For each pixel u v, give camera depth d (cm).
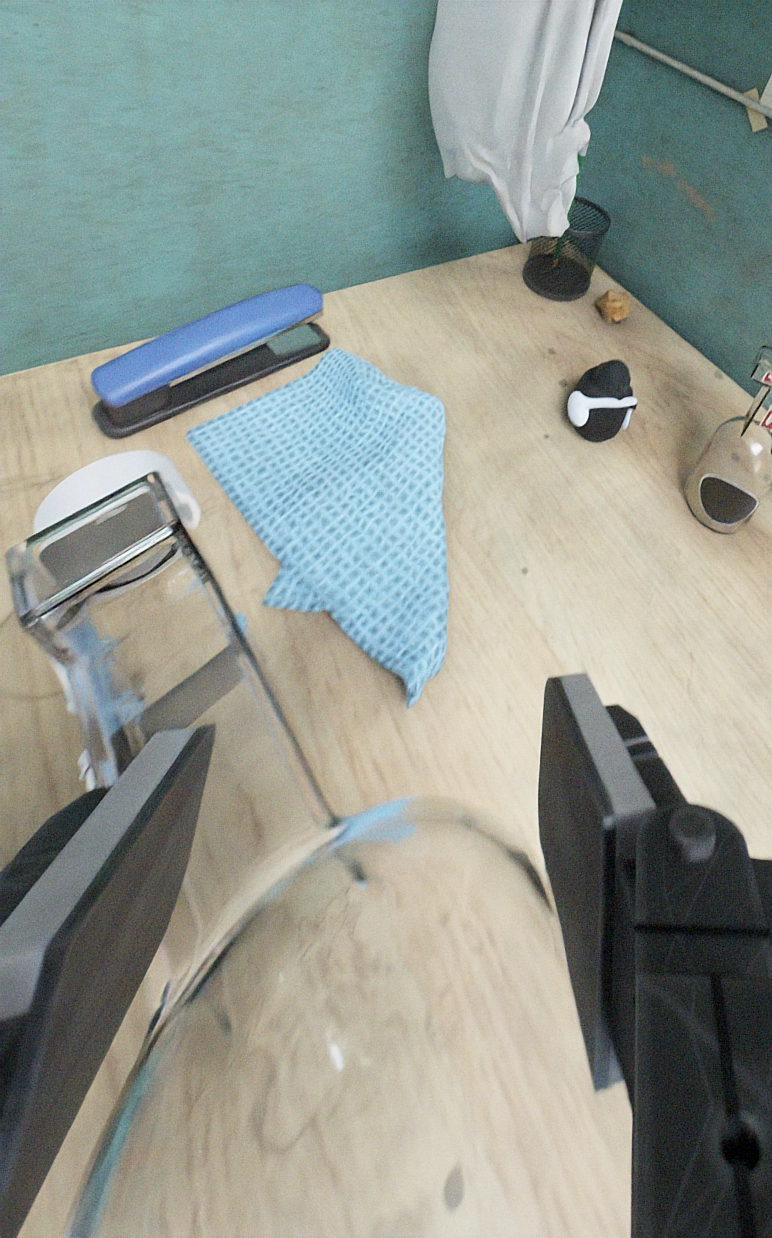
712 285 60.4
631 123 64.2
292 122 49.7
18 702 25.1
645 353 59.2
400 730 28.3
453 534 37.3
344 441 39.4
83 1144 17.7
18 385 36.8
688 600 38.3
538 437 46.0
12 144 37.3
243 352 41.1
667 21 58.6
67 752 24.3
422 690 29.1
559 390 51.0
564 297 62.0
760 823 29.5
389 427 39.5
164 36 40.0
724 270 59.0
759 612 39.2
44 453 33.9
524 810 27.2
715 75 55.8
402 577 33.4
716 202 58.3
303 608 31.0
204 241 49.8
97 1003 5.5
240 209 50.5
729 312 59.5
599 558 38.9
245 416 39.5
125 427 35.9
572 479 43.6
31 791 23.2
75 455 34.3
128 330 49.2
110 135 40.8
